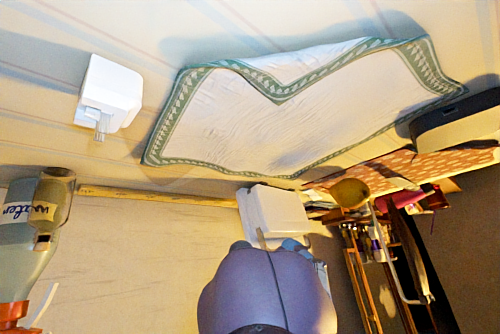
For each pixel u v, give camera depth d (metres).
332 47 0.169
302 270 0.137
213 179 0.406
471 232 1.201
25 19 0.134
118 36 0.150
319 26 0.161
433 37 0.182
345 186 0.437
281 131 0.280
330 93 0.228
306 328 0.112
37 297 0.347
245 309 0.115
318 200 0.661
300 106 0.242
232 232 0.640
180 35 0.154
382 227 1.141
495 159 0.510
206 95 0.207
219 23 0.150
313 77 0.202
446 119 0.271
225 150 0.308
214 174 0.385
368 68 0.202
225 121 0.246
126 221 0.470
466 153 0.444
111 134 0.247
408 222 1.885
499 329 1.055
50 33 0.143
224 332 0.112
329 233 0.983
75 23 0.139
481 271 1.148
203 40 0.160
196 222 0.577
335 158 0.388
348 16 0.157
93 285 0.396
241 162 0.348
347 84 0.219
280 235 0.443
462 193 1.254
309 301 0.124
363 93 0.234
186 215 0.566
